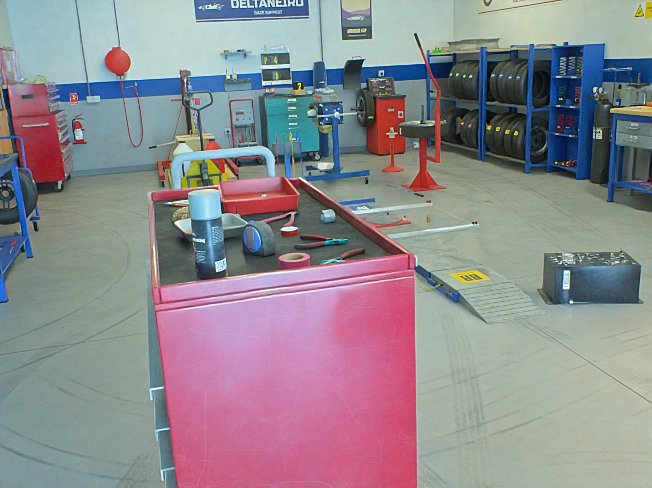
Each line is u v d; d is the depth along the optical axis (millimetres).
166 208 1845
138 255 5394
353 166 9225
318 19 9893
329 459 1280
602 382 2984
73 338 3785
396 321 1242
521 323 3670
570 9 7638
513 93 8008
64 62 9115
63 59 9102
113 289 4592
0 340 3811
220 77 9725
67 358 3525
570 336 3473
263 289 1157
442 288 4252
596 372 3078
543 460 2443
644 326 3548
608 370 3091
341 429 1270
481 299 3923
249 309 1157
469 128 9160
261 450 1235
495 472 2388
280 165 9649
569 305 3888
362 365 1247
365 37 10149
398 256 1210
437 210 6398
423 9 10286
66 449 2676
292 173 8915
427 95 10567
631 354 3237
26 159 8175
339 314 1207
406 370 1276
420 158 7434
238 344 1168
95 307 4262
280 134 9580
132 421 2862
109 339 3744
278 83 9936
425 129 7091
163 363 1139
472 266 4460
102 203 7573
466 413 2787
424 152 7401
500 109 9415
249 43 9713
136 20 9225
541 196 6765
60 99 9220
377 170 8803
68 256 5471
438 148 7024
